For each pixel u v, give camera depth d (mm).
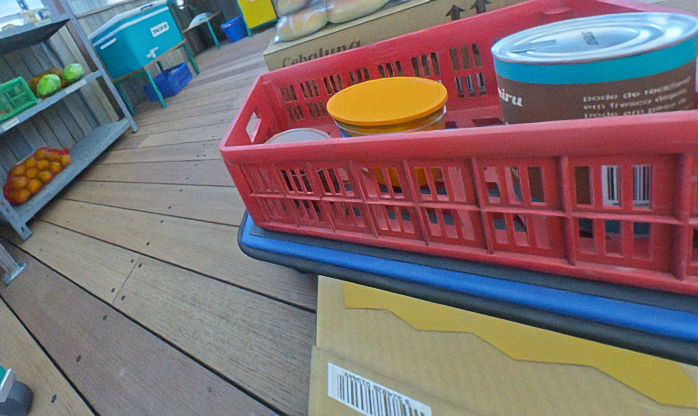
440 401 194
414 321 236
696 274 178
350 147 260
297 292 437
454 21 370
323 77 535
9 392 460
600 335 195
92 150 1452
